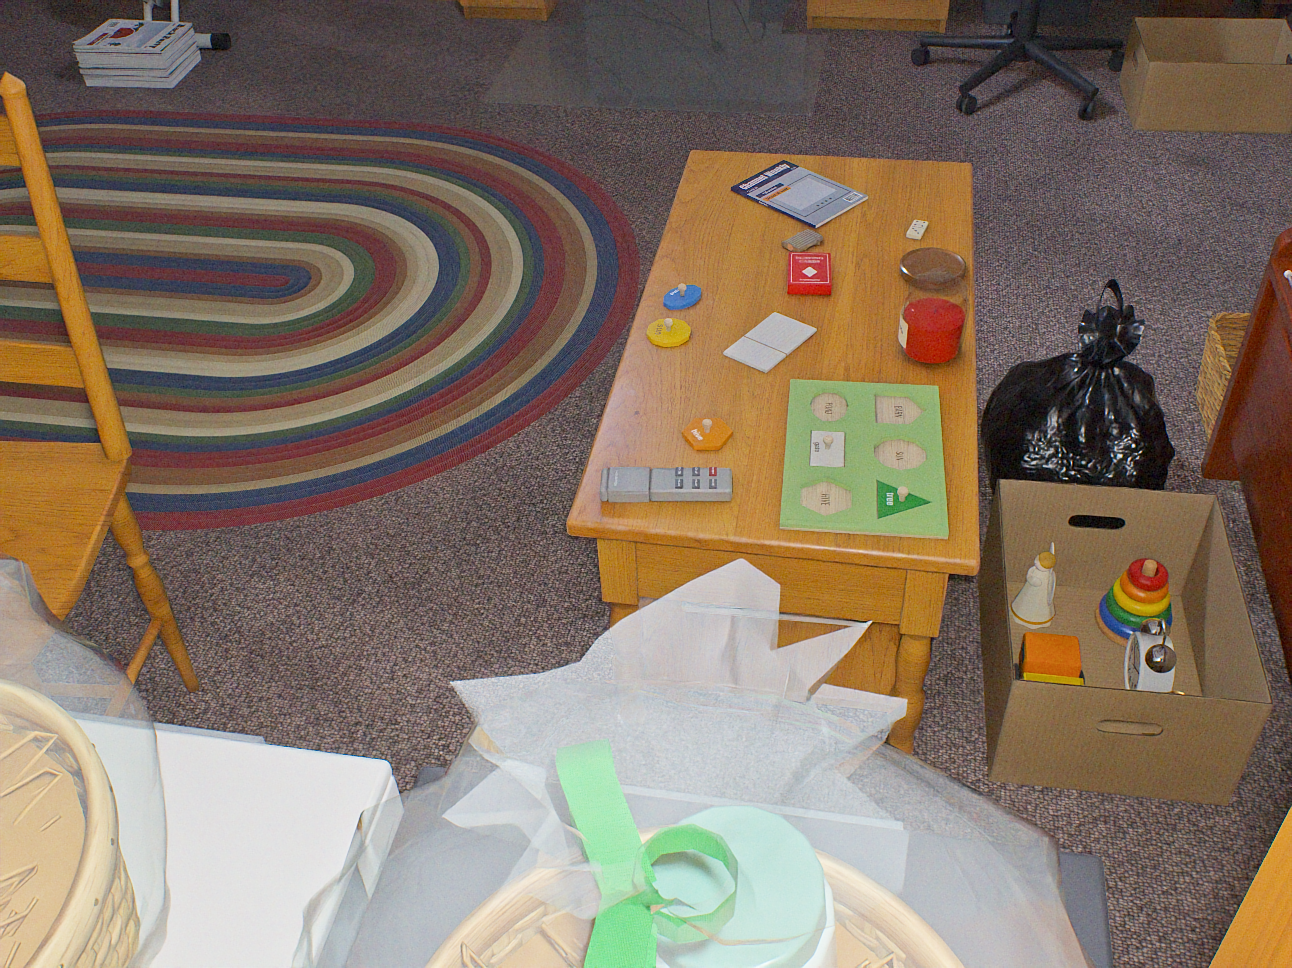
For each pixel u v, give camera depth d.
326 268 2.889
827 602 1.615
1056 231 2.880
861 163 2.222
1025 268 2.770
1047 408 2.052
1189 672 1.906
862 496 1.557
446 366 2.584
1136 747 1.683
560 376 2.544
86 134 3.476
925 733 1.849
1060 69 3.308
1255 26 3.293
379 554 2.182
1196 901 1.631
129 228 3.069
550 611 2.064
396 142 3.354
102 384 1.631
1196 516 1.912
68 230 3.075
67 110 3.610
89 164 3.339
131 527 1.736
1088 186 3.028
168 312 2.779
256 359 2.631
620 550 1.619
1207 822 1.717
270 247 2.971
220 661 2.014
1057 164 3.116
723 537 1.531
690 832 0.329
